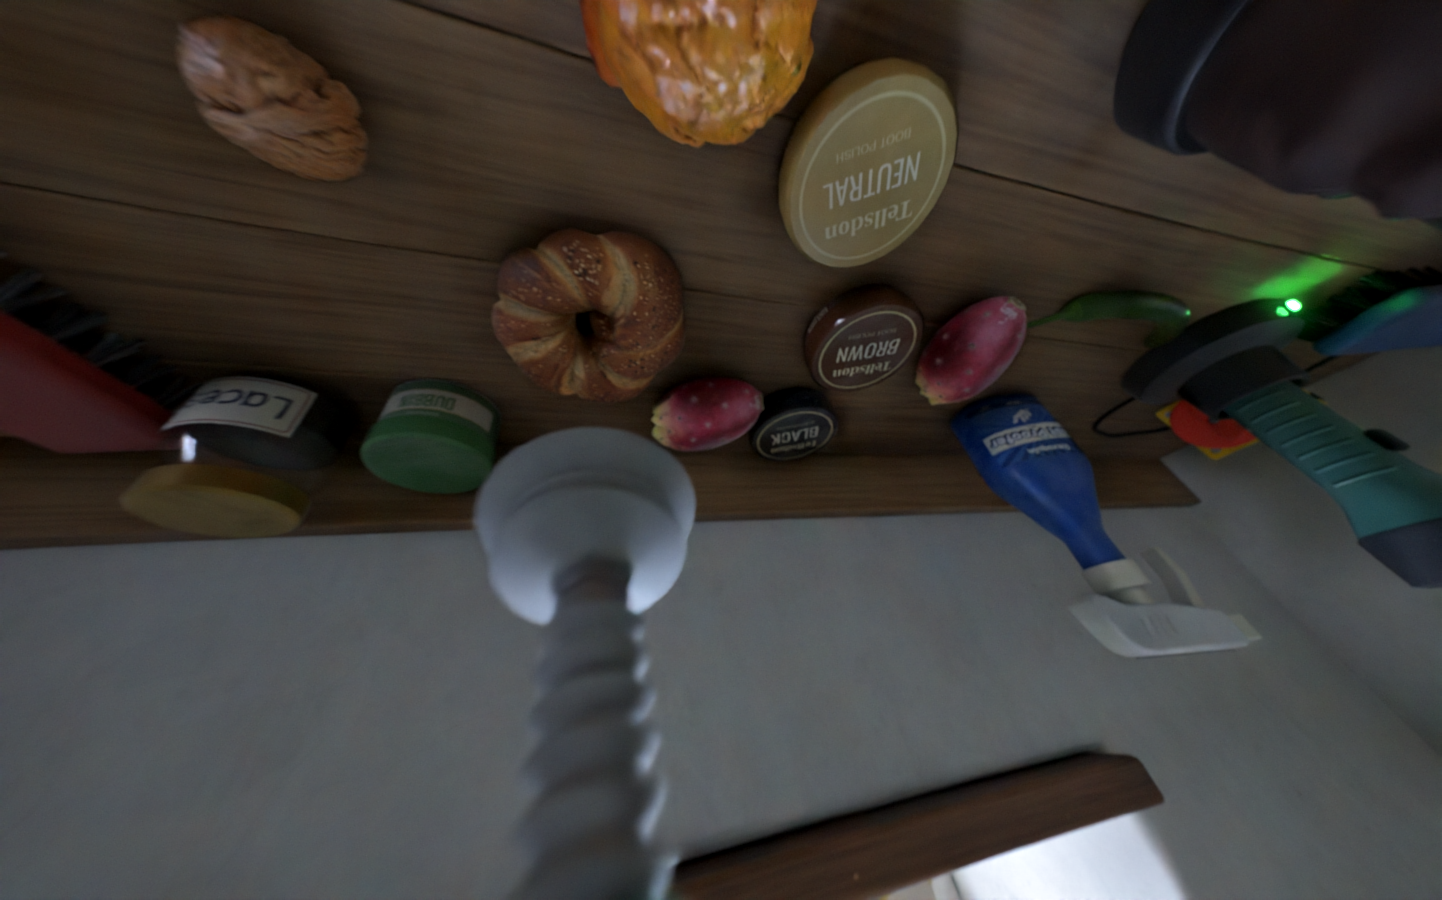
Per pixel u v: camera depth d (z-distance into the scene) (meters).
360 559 0.271
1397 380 0.411
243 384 0.223
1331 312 0.343
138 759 0.201
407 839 0.204
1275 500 0.476
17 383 0.185
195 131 0.155
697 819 0.233
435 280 0.211
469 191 0.181
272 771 0.207
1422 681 0.400
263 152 0.137
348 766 0.214
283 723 0.218
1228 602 0.452
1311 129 0.128
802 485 0.379
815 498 0.373
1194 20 0.147
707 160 0.184
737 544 0.346
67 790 0.192
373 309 0.219
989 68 0.174
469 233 0.194
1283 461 0.471
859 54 0.163
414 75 0.149
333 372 0.248
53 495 0.239
